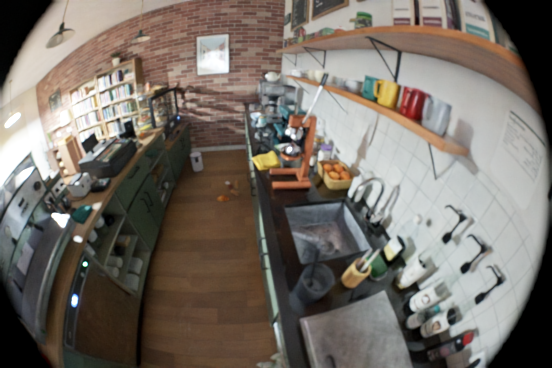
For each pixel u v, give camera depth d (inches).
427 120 12.89
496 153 7.47
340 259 25.75
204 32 77.20
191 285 51.86
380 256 25.63
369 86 21.73
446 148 11.00
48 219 16.26
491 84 5.22
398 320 15.99
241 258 62.74
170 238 66.56
